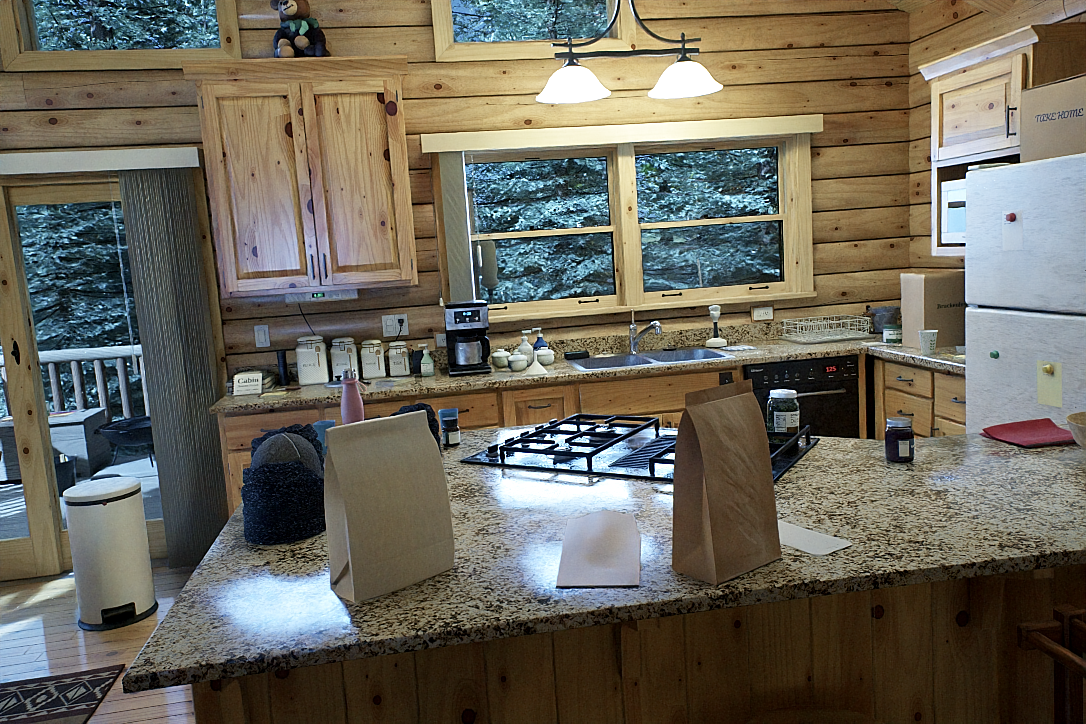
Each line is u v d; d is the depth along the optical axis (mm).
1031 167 2917
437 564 1645
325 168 4118
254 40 4297
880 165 4899
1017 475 2040
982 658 1840
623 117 4638
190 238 4233
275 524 1892
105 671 3353
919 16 4726
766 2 4685
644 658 1718
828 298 4951
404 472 1608
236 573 1735
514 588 1556
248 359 4477
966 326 3315
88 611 3791
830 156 4845
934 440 2408
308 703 1619
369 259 4193
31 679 3342
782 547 1670
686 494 1559
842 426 4373
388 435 1625
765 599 1491
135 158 4124
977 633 1831
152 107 4285
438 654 1649
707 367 4203
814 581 1505
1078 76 2918
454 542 1824
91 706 3095
